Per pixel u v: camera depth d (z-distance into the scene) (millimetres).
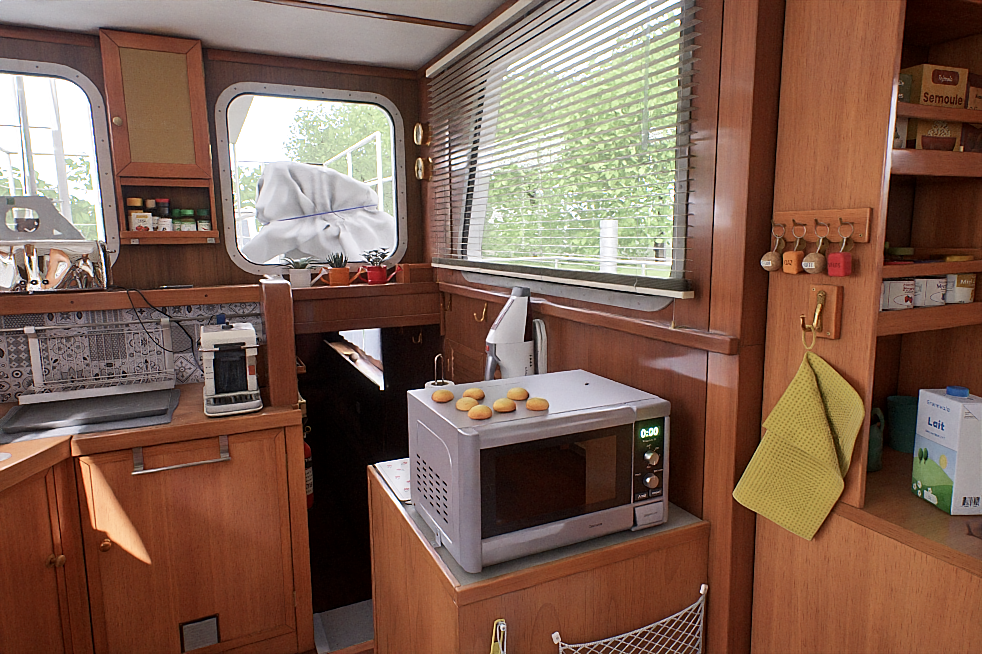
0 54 2067
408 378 3114
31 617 1532
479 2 1878
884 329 1014
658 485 1218
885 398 1353
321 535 4299
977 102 1118
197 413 1840
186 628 1822
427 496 1231
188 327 2193
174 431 1719
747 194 1110
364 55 2415
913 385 1331
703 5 1173
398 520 1333
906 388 1344
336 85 2520
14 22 2039
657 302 1343
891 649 998
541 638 1111
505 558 1083
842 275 977
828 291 1026
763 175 1119
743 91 1102
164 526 1762
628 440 1171
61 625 1630
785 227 1101
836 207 1022
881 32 940
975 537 935
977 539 930
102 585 1715
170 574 1785
